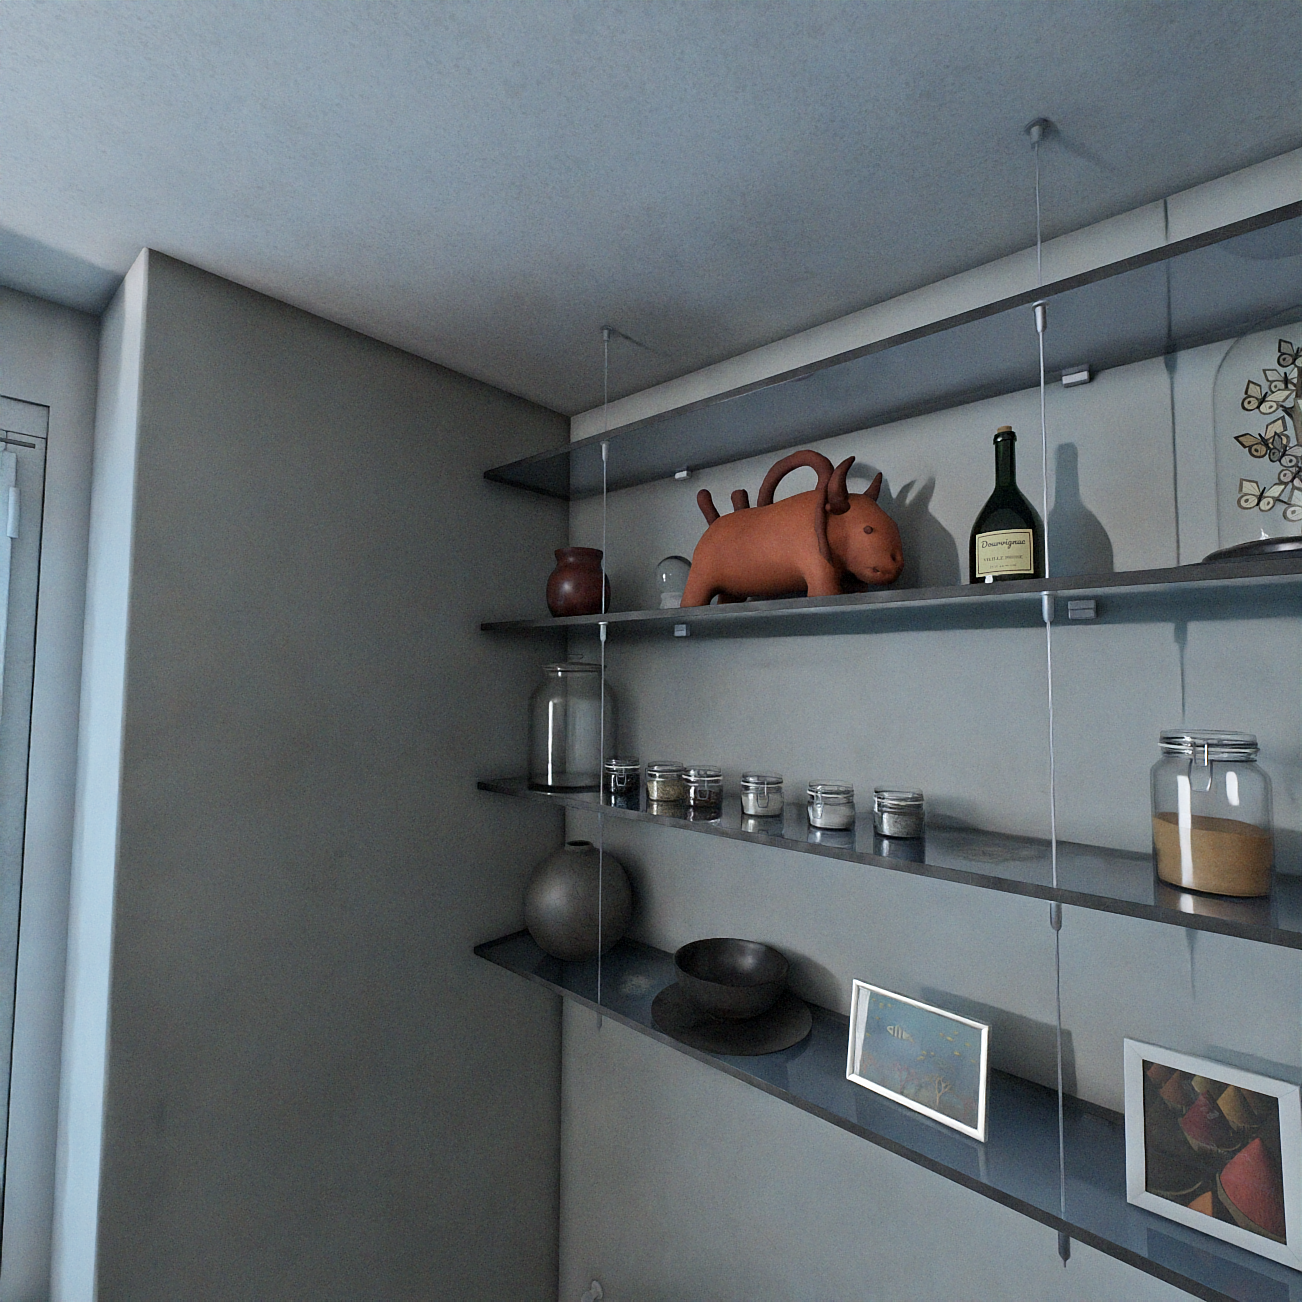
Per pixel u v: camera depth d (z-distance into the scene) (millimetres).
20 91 727
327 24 650
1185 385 851
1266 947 778
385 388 1267
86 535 1162
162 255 1004
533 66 693
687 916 1327
